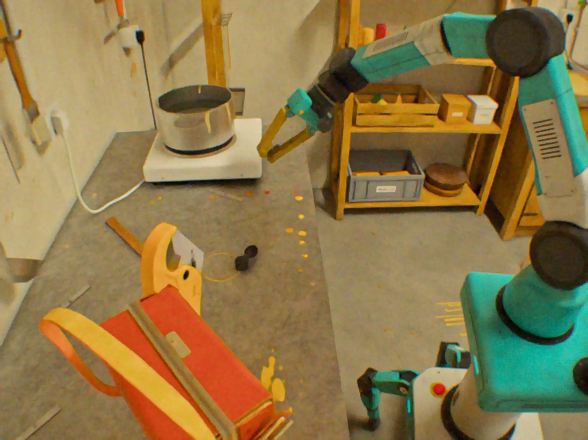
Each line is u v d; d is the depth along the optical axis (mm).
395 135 2378
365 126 2016
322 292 786
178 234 538
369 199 2277
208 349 343
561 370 642
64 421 572
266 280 811
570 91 557
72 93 1000
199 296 614
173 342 346
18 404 587
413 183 2230
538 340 694
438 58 685
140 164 1159
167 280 527
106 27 1205
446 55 664
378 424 1383
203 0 1553
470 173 2557
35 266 670
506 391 627
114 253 871
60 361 657
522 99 580
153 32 1741
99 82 1174
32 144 816
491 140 2294
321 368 658
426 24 681
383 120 1986
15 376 627
